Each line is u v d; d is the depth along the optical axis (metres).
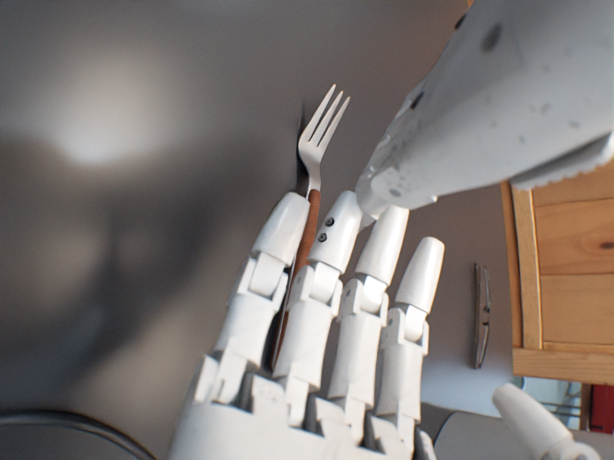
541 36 0.052
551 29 0.050
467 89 0.068
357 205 0.136
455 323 0.428
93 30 0.164
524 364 0.836
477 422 0.379
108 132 0.169
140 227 0.178
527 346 0.837
